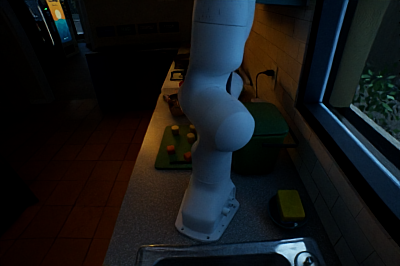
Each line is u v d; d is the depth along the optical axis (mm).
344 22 595
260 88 1296
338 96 795
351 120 737
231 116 389
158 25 2798
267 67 1129
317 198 632
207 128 412
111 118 2909
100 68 2664
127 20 2750
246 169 758
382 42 4457
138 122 2812
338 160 538
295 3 644
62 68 5189
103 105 2980
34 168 2041
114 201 1734
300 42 714
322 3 566
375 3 604
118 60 2622
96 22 2729
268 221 612
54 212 1608
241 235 576
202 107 432
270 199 635
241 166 750
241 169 760
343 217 496
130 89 2865
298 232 576
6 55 2899
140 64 2674
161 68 2724
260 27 1210
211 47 372
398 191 403
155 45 2763
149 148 908
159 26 2806
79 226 1515
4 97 3257
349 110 803
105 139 2489
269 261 551
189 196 588
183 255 525
